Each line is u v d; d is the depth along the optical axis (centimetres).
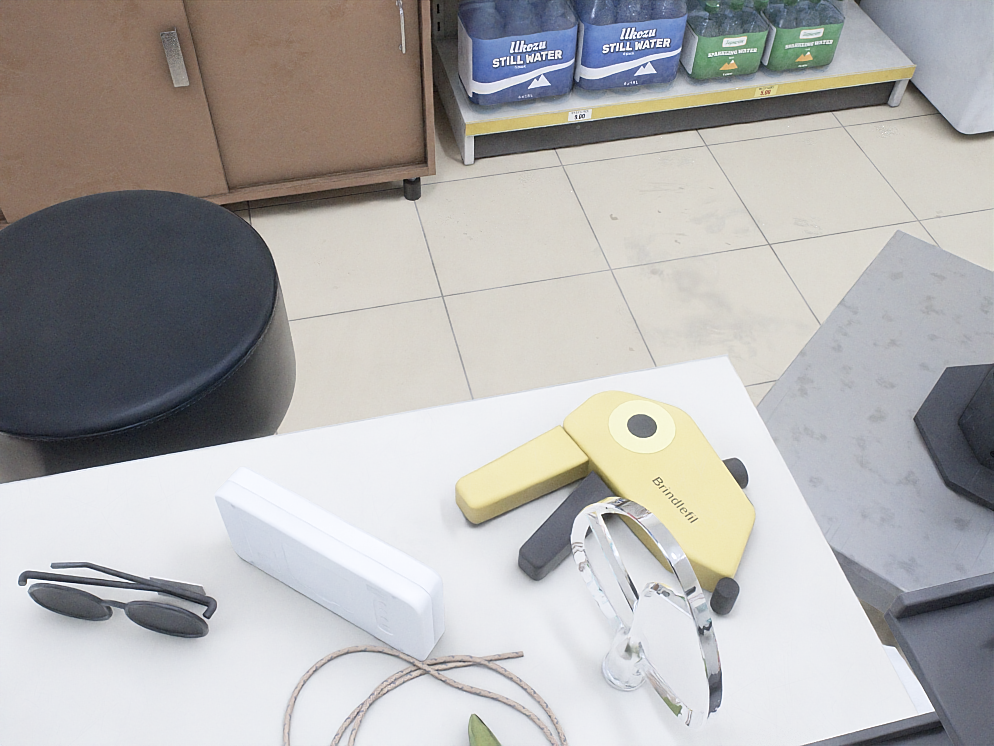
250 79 202.0
